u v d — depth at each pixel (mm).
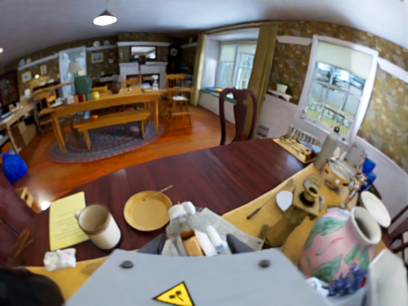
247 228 408
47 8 585
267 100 2479
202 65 3791
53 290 119
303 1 869
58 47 2546
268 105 2489
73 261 226
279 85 1969
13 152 1433
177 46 4593
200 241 125
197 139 2533
